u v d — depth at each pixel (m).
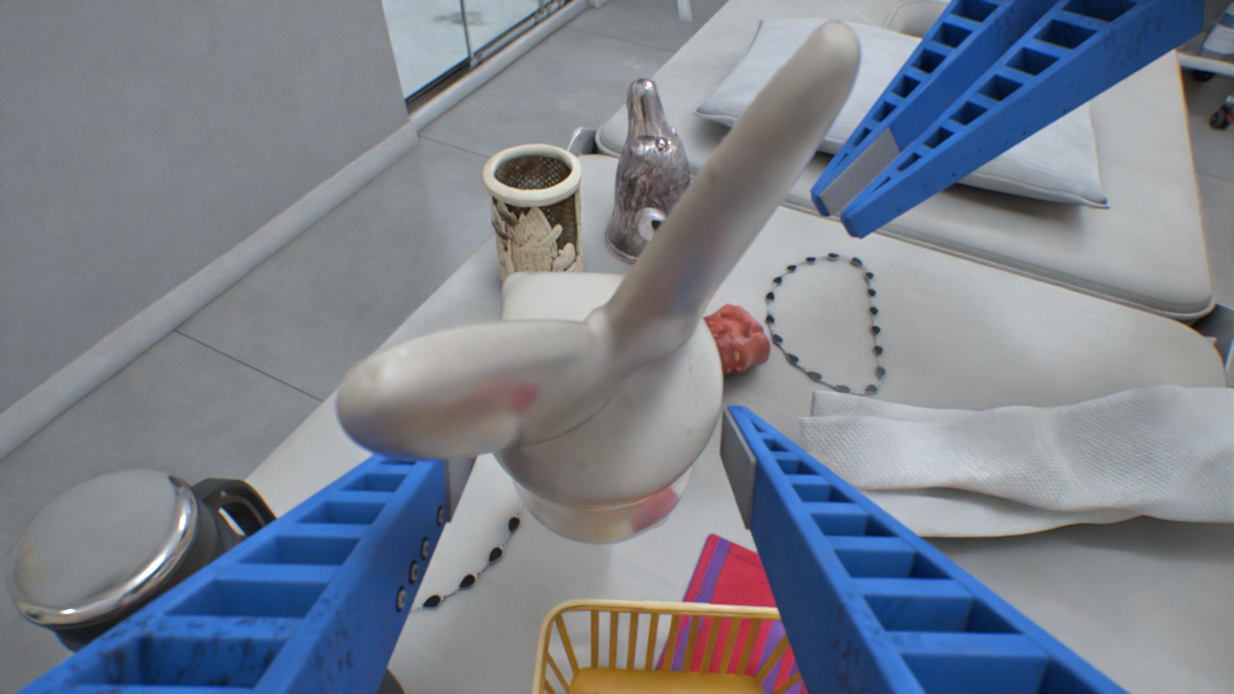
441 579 0.433
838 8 1.075
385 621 0.089
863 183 0.227
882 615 0.080
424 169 1.865
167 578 0.186
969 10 0.223
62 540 0.187
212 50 1.308
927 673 0.069
